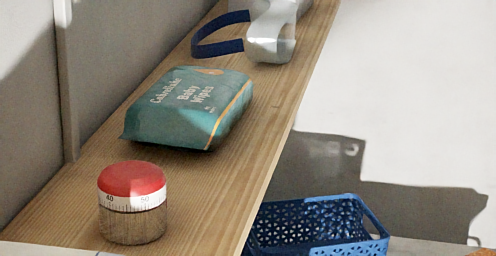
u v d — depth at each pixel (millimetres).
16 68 775
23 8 777
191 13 1381
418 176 2170
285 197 2269
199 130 909
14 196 798
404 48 2045
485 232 2195
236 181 876
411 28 2023
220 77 1015
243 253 1774
